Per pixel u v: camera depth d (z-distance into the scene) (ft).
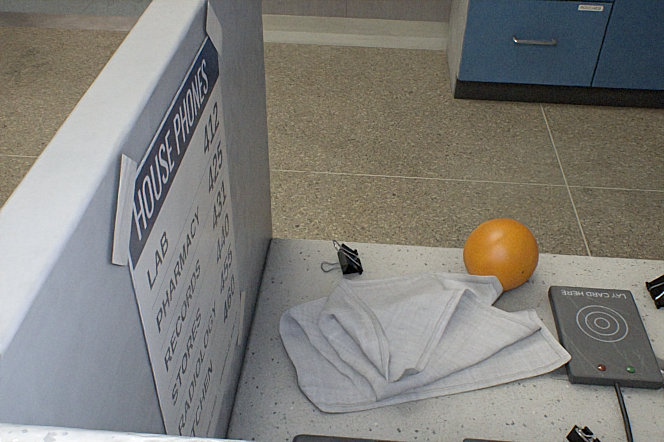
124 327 0.987
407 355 1.974
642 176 7.076
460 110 8.077
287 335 2.056
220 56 1.469
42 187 0.847
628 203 6.715
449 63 8.867
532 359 2.024
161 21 1.242
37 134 7.541
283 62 8.985
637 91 8.055
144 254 1.041
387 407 1.893
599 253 6.135
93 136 0.939
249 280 2.065
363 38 9.429
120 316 0.968
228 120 1.624
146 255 1.051
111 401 0.952
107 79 1.068
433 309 2.054
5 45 9.265
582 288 2.200
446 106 8.146
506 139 7.595
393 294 2.173
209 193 1.448
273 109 8.035
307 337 2.058
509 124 7.845
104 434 0.449
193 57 1.277
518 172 7.102
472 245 2.166
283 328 2.068
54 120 7.775
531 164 7.219
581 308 2.132
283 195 6.738
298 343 2.029
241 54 1.736
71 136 0.938
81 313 0.831
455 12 8.525
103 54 9.094
